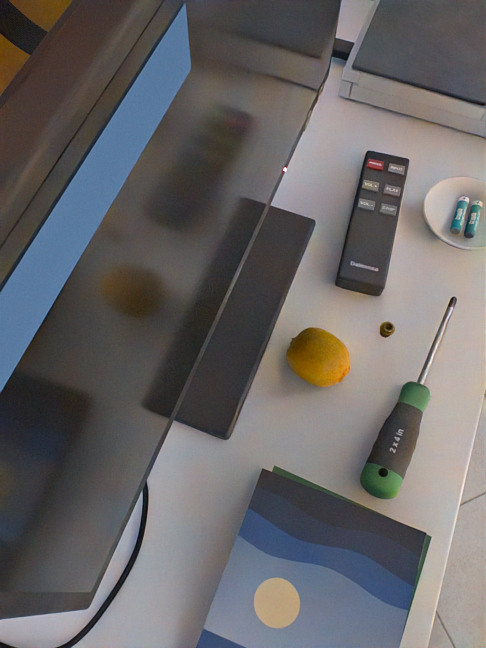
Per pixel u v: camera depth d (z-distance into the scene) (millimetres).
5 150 160
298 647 413
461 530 1613
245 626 418
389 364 533
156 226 268
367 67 625
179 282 337
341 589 429
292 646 413
